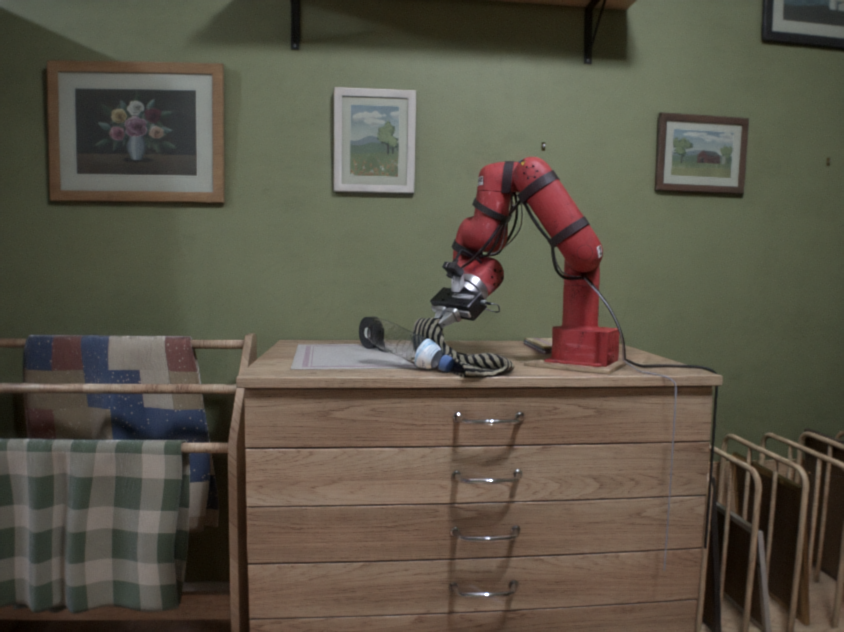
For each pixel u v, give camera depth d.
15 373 1.727
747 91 1.866
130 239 1.728
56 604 1.428
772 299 1.931
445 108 1.782
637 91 1.832
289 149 1.750
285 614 1.243
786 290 1.933
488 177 1.380
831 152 1.910
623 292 1.881
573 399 1.263
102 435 1.607
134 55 1.686
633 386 1.262
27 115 1.671
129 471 1.423
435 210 1.804
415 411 1.233
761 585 1.523
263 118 1.735
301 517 1.229
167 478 1.428
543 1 1.762
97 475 1.414
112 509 1.440
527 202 1.291
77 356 1.596
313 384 1.197
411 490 1.246
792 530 1.588
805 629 1.556
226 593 1.593
